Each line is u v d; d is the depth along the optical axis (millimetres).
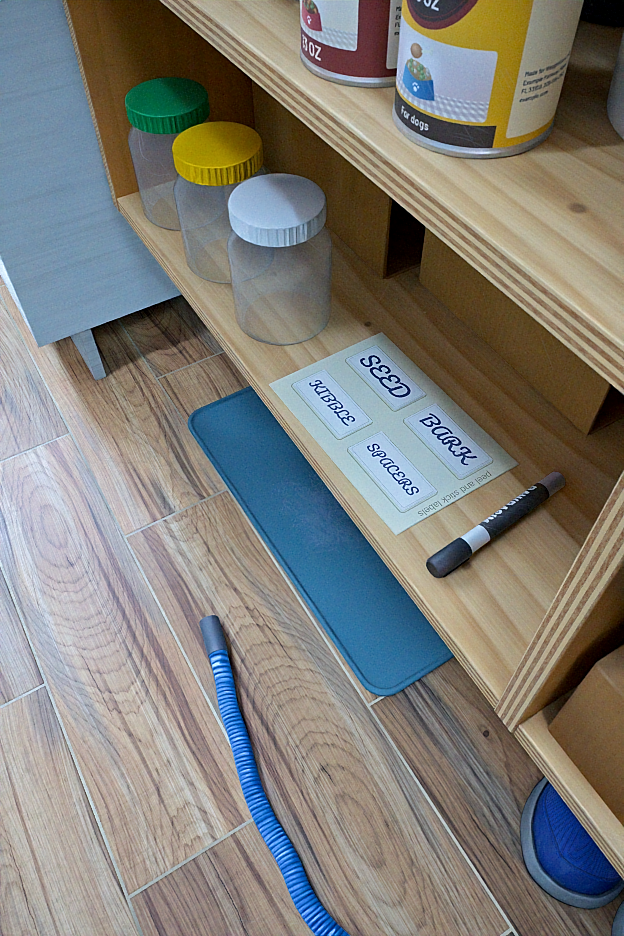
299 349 683
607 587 323
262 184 625
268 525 969
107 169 816
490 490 581
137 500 1002
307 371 663
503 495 578
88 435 1074
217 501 999
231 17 426
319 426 623
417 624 880
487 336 675
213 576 928
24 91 804
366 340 687
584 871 674
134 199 837
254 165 663
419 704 825
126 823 753
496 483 585
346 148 360
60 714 823
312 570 927
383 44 355
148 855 735
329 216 782
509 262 289
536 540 552
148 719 818
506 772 779
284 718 817
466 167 325
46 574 933
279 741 802
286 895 712
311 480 1014
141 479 1024
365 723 813
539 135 332
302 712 821
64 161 880
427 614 529
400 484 583
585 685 401
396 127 347
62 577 930
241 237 609
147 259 1037
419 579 533
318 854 733
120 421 1090
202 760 791
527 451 605
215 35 436
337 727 810
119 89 757
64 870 728
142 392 1126
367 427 622
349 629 877
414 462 598
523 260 284
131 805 764
